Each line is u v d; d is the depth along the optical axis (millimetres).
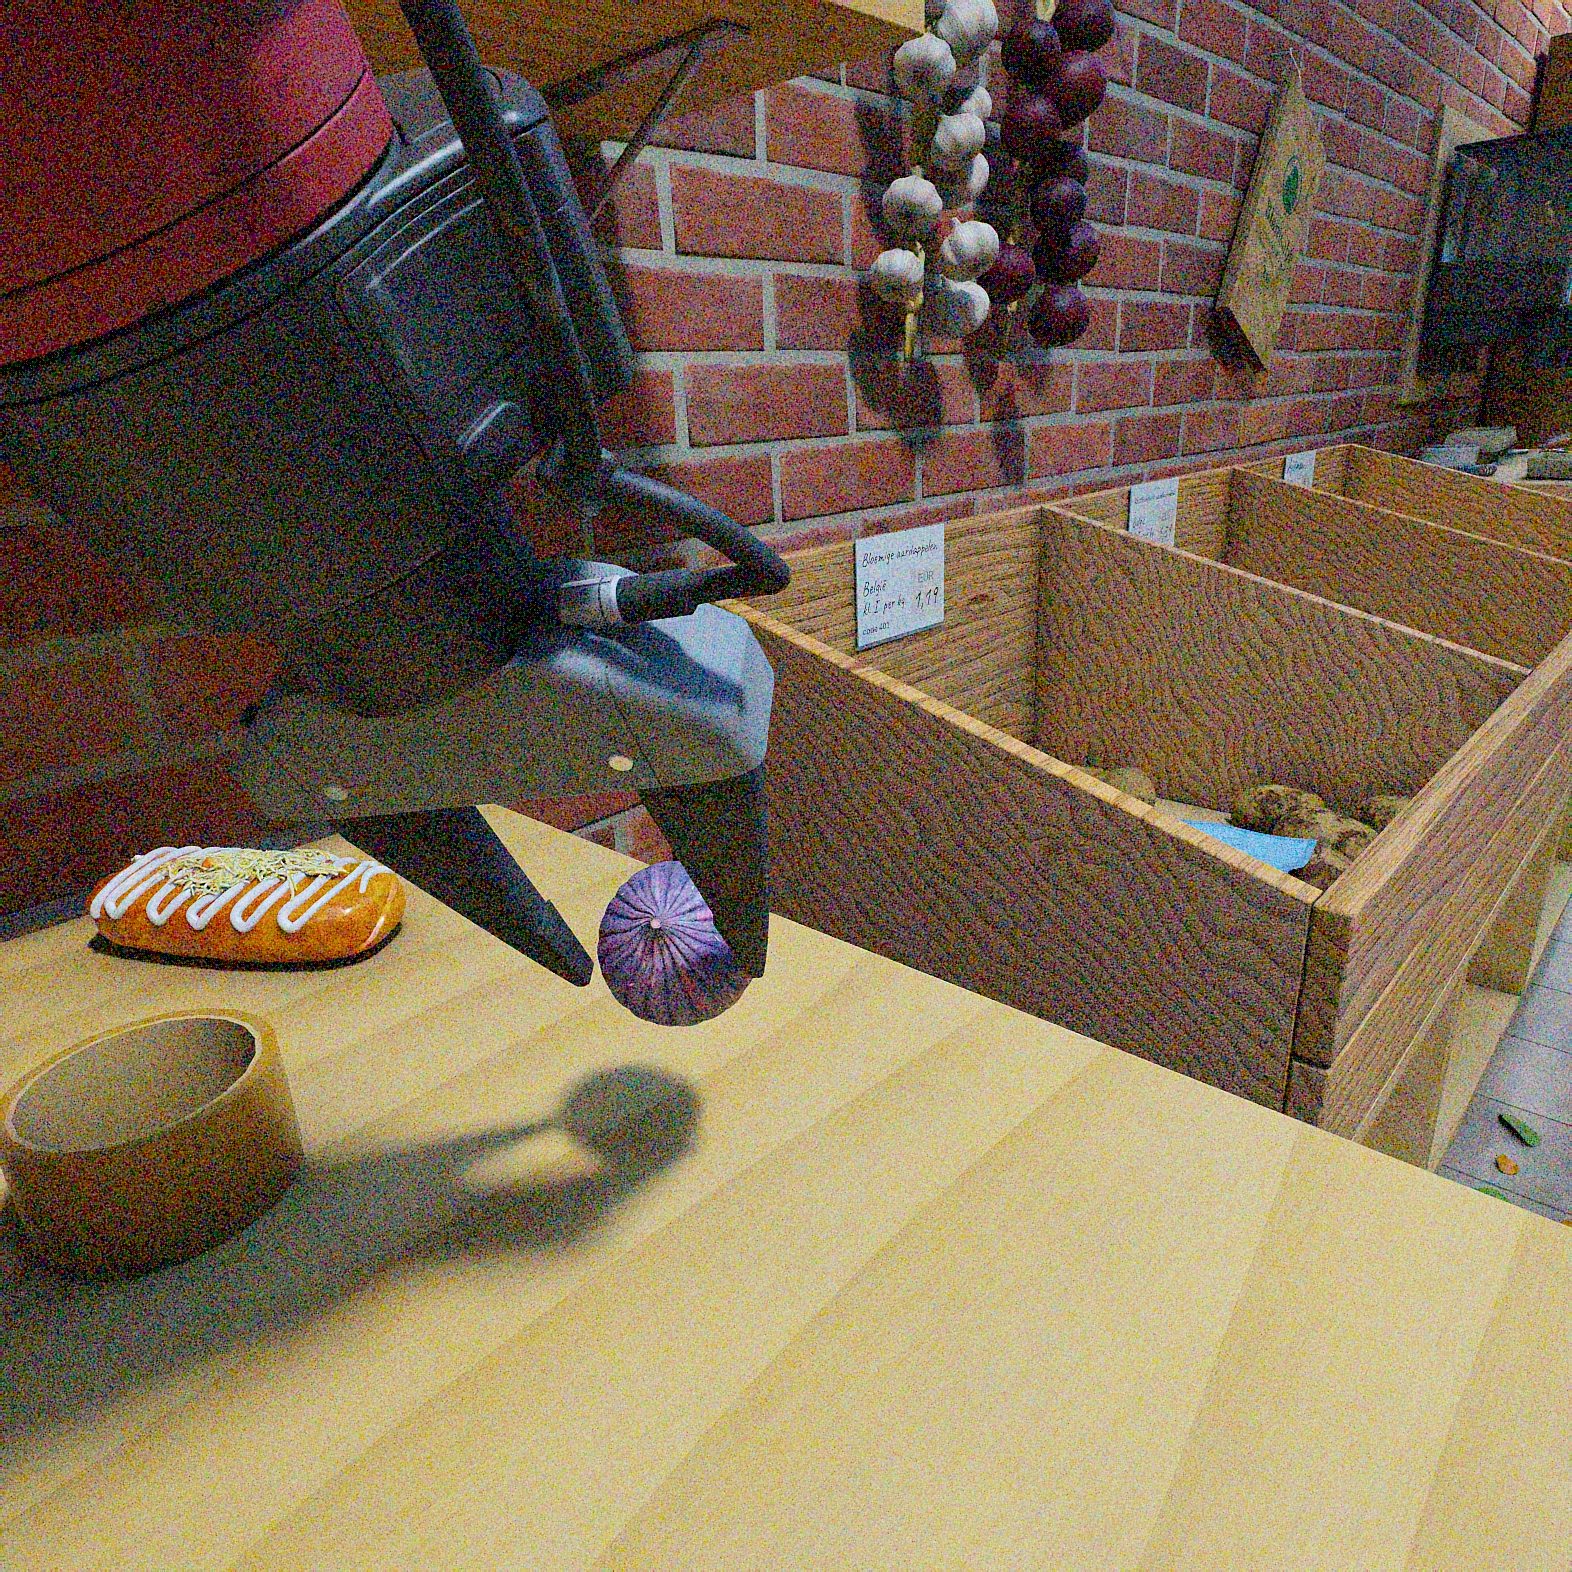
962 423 1176
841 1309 321
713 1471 274
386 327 159
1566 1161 1405
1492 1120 1488
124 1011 507
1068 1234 345
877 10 549
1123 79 1268
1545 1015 1721
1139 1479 266
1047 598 1288
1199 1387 290
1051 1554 250
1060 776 658
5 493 559
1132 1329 309
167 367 143
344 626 194
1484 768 764
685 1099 422
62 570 585
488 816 731
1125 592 1217
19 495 563
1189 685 1196
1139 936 651
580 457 190
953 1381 295
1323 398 2006
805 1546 255
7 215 126
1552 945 1927
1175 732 1224
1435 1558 245
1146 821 625
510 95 167
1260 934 595
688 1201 367
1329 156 1782
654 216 823
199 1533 265
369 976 528
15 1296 341
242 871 542
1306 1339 303
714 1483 271
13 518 566
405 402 166
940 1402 289
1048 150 1044
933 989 490
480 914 315
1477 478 1932
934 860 749
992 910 725
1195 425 1612
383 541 173
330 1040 474
